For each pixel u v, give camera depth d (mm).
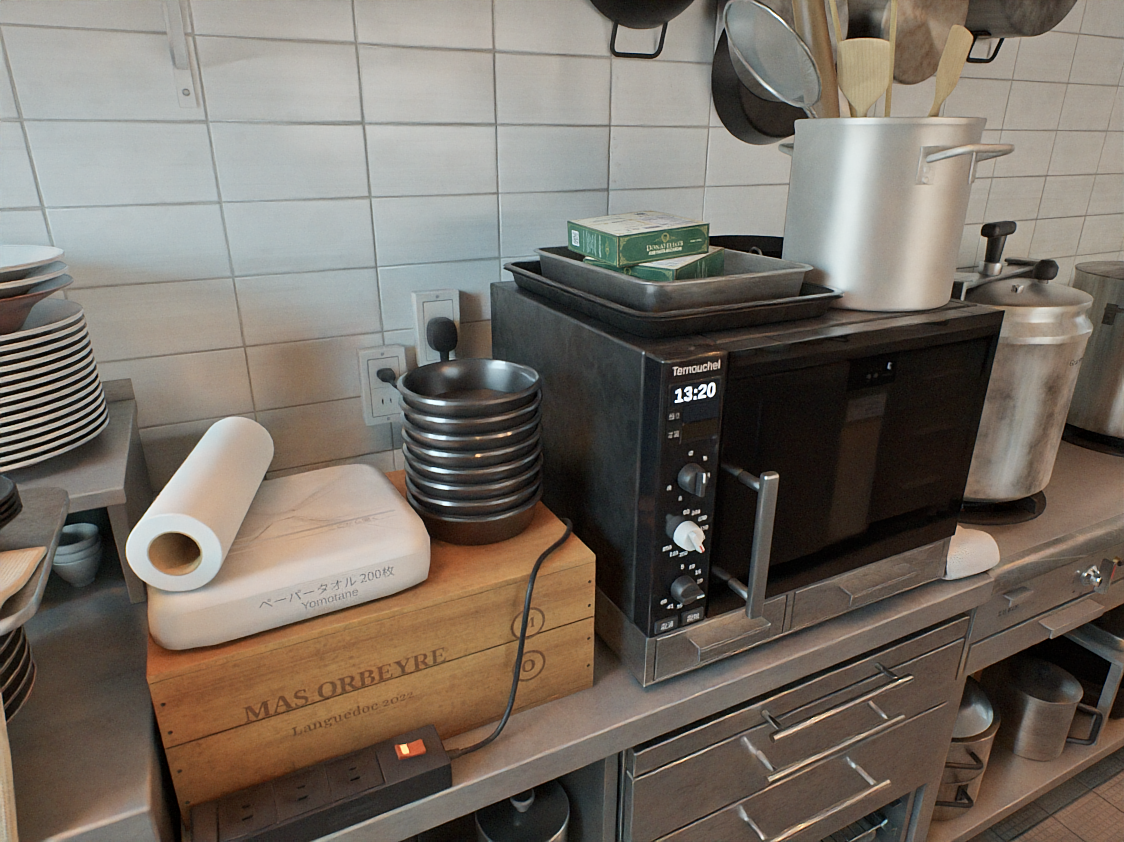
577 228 914
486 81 1076
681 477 712
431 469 739
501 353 1032
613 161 1210
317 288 1064
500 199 1144
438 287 1146
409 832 685
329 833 645
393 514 719
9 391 746
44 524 614
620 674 841
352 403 1144
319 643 647
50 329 750
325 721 676
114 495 745
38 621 772
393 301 1120
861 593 894
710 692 820
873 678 1005
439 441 729
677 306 760
